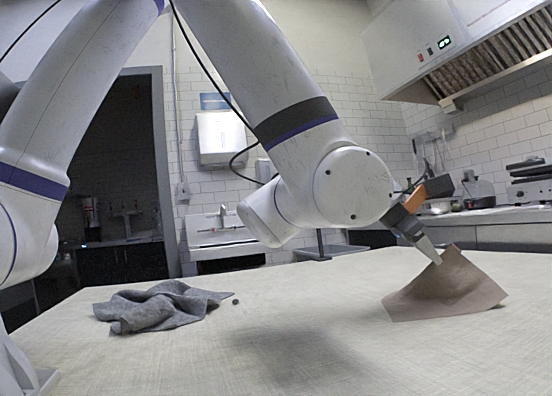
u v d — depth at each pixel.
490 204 1.310
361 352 0.357
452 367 0.269
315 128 0.318
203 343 0.450
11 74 1.575
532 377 0.199
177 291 0.757
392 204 0.480
